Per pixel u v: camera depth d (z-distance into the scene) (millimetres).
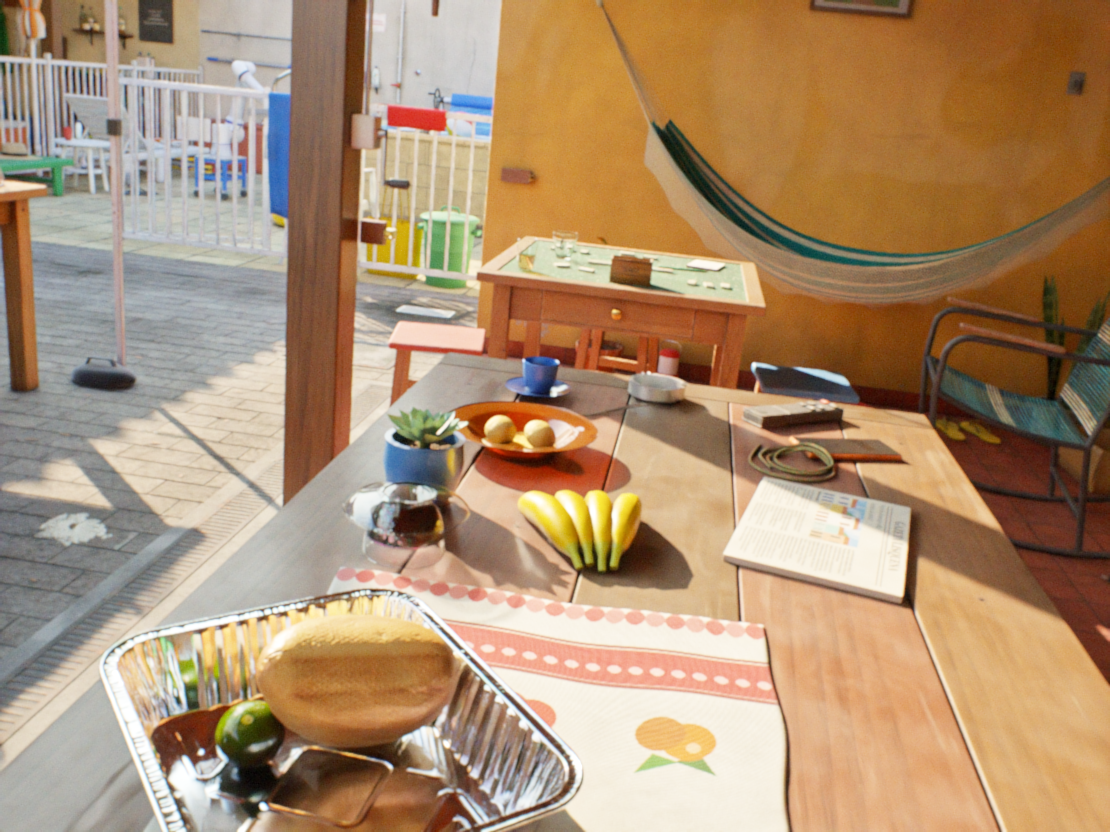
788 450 1578
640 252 3592
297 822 705
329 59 2375
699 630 1020
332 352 2579
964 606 1133
